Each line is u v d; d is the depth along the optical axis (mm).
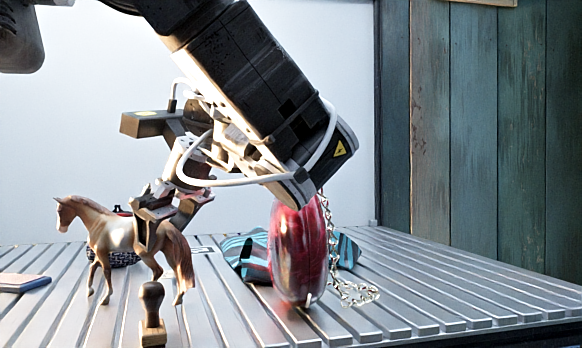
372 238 1216
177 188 627
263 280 785
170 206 628
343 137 431
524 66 1784
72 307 687
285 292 634
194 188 634
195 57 368
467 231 1726
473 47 1715
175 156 621
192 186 631
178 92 1274
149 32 1251
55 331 628
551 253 1843
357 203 1420
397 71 1630
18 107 1172
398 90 1633
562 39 1834
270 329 592
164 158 1268
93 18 1213
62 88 1198
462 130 1709
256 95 384
